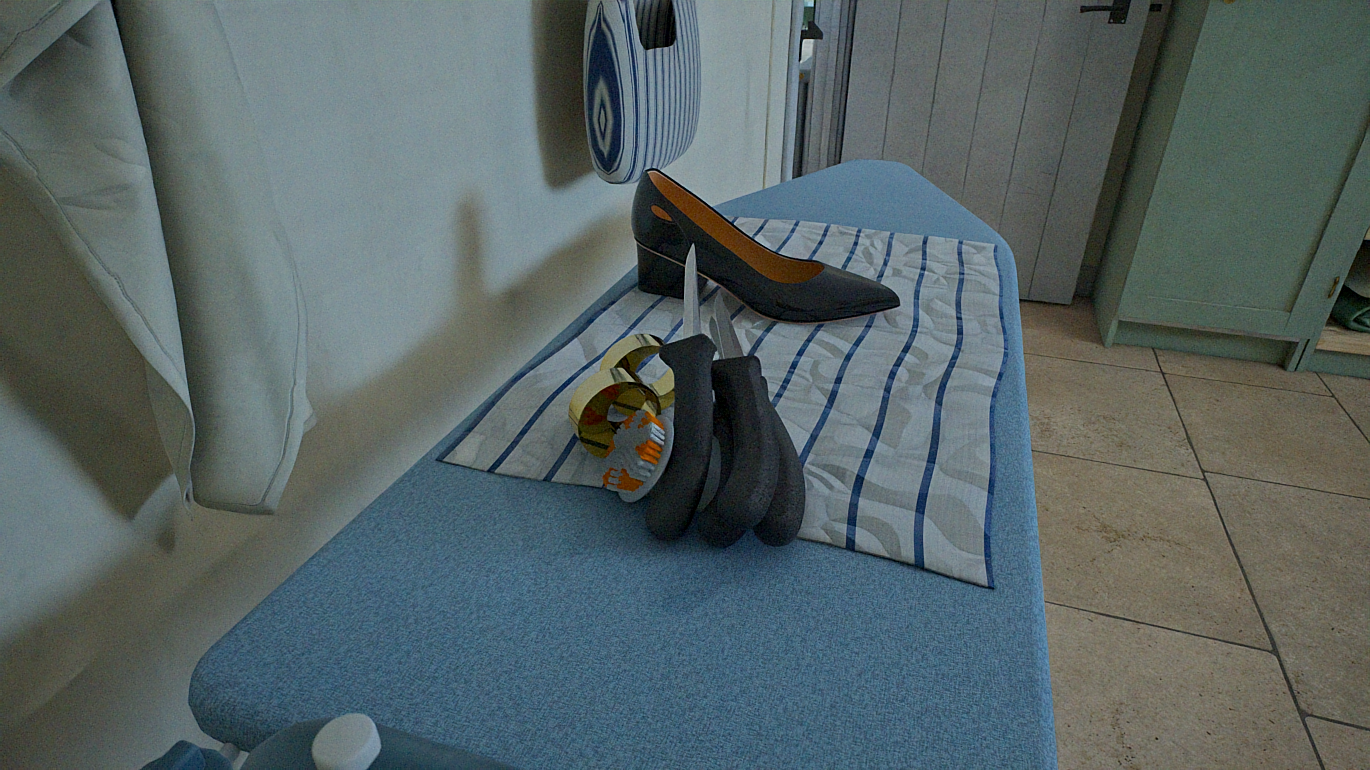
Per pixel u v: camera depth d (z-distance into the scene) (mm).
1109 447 2086
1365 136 2112
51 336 407
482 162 754
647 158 871
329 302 592
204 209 365
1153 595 1610
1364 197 2174
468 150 729
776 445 433
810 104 2917
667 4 986
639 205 696
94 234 342
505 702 340
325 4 542
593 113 822
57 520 425
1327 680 1423
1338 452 2065
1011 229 2839
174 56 337
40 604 424
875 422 539
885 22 2665
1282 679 1425
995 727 329
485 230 778
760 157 1834
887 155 2863
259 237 385
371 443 665
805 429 531
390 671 355
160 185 359
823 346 641
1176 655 1474
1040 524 1808
